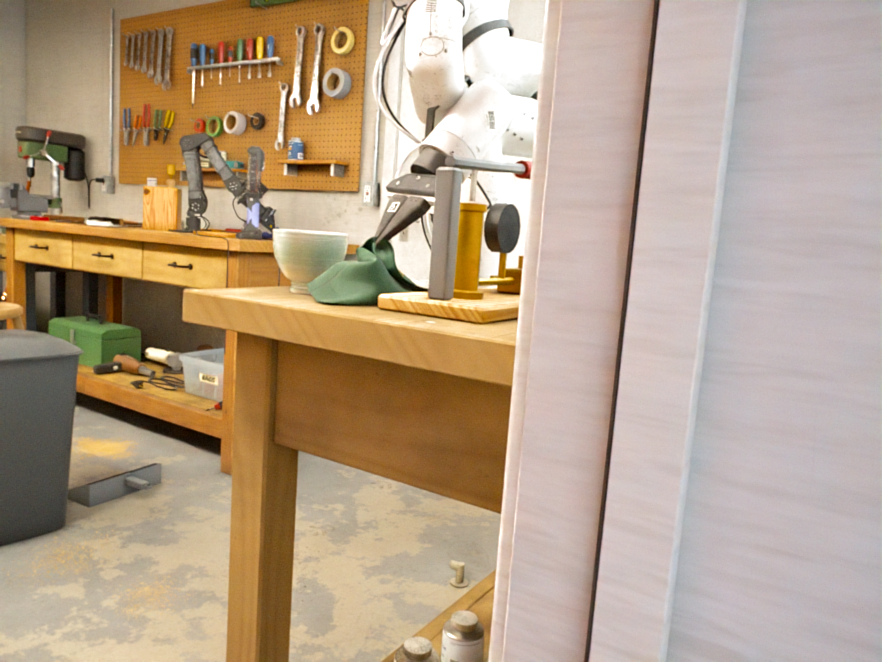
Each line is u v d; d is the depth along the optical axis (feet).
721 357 0.825
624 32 0.859
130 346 11.134
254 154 8.277
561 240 0.926
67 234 10.105
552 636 0.977
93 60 12.941
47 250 10.427
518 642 1.008
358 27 9.383
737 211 0.803
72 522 6.900
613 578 0.879
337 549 6.722
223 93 10.945
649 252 0.824
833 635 0.781
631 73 0.858
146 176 12.187
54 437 6.490
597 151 0.889
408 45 2.881
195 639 5.134
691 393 0.809
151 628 5.231
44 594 5.588
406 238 9.286
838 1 0.733
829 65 0.742
